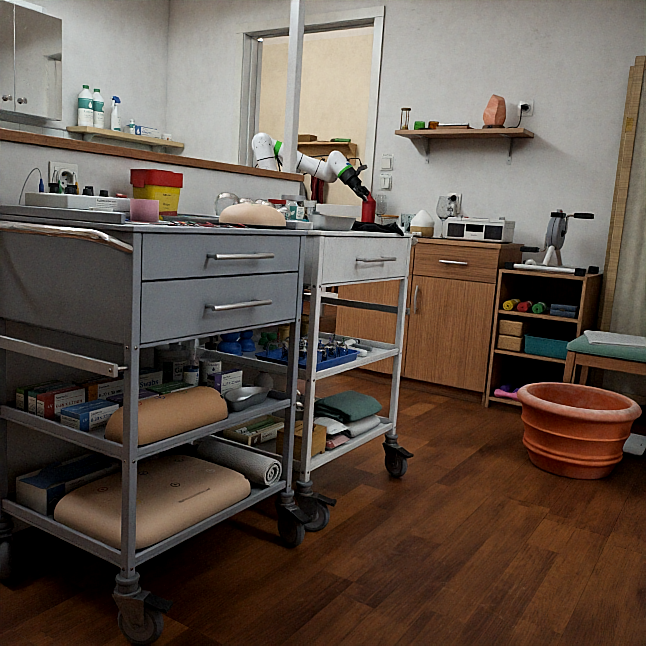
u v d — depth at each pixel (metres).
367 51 7.412
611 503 2.260
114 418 1.396
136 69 4.614
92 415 1.472
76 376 1.786
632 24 3.218
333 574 1.700
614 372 3.192
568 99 3.407
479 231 3.396
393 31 3.881
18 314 1.470
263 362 1.941
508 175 3.607
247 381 2.428
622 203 3.092
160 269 1.317
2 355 1.531
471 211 3.737
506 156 3.603
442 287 3.431
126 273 1.265
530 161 3.538
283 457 1.814
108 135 4.305
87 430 1.465
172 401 1.478
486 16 3.587
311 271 1.820
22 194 1.584
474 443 2.795
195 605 1.530
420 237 3.496
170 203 1.793
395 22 3.869
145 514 1.460
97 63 4.343
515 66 3.531
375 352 2.289
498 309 3.292
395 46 3.884
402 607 1.574
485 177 3.676
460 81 3.698
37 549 1.731
